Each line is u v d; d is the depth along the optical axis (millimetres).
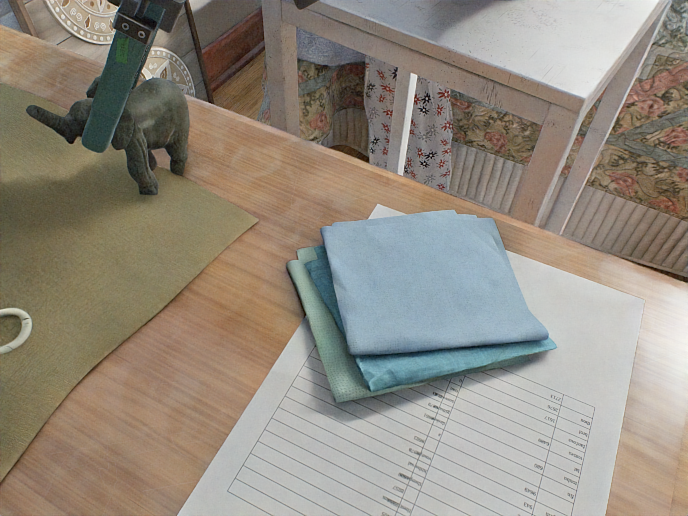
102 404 352
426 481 328
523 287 419
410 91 1072
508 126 1355
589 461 338
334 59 1359
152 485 322
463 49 555
